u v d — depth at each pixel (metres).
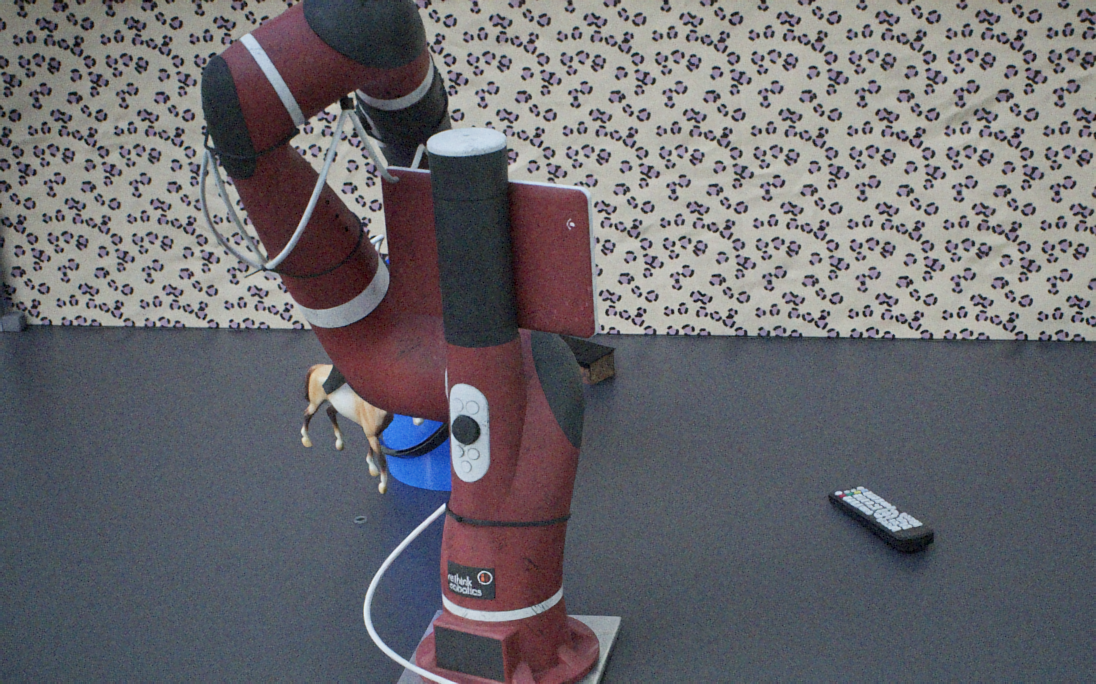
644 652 2.599
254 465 3.158
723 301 3.527
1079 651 2.556
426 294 2.436
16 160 3.619
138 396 3.425
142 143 3.571
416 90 2.381
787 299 3.508
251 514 3.004
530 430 2.428
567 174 3.479
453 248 2.326
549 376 2.444
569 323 2.363
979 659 2.549
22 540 2.960
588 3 3.358
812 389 3.331
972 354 3.435
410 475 3.059
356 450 3.192
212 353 3.586
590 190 3.484
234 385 3.450
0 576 2.861
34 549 2.932
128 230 3.641
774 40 3.336
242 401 3.387
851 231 3.444
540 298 2.366
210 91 2.235
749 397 3.312
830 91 3.356
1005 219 3.397
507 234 2.338
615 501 2.992
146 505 3.047
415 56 2.311
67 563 2.888
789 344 3.509
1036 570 2.749
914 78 3.327
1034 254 3.413
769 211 3.452
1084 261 3.405
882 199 3.414
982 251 3.424
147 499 3.065
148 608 2.759
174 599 2.779
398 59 2.280
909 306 3.481
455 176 2.289
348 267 2.414
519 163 3.484
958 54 3.301
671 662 2.574
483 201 2.303
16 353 3.626
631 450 3.148
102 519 3.010
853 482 3.015
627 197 3.479
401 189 2.396
